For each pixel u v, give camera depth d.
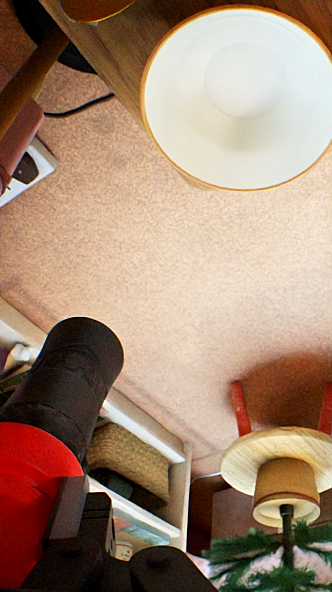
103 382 0.203
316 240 1.185
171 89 0.394
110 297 1.260
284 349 1.452
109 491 1.358
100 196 1.049
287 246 1.192
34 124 0.756
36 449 0.148
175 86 0.395
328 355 1.483
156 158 0.999
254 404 1.628
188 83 0.399
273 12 0.330
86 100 0.892
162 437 1.661
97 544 0.116
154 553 0.112
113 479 1.606
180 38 0.353
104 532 0.130
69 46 0.781
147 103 0.375
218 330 1.377
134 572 0.107
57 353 0.194
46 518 0.140
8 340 1.241
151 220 1.107
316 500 1.399
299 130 0.432
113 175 1.016
